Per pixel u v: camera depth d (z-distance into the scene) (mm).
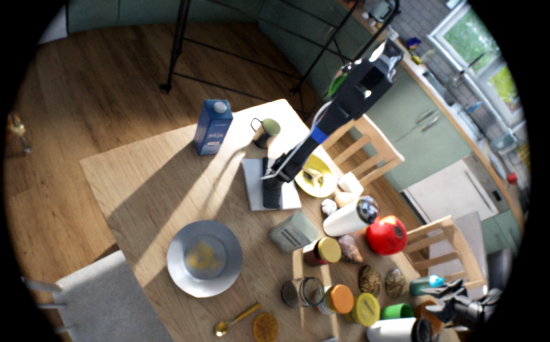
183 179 695
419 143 2027
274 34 2691
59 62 1478
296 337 610
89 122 1391
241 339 554
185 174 706
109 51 1720
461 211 1951
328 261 649
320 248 659
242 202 743
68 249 1042
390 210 2242
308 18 2310
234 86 2133
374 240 826
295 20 2423
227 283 590
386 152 1128
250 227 713
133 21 1944
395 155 1100
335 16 2108
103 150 1352
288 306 645
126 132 1473
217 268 611
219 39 2403
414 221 2335
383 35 1967
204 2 2161
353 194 885
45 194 1098
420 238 2248
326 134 610
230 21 2654
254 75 2344
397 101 2030
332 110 571
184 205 659
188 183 696
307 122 2339
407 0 2054
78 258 1045
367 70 500
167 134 745
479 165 1717
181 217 640
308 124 2331
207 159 764
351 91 535
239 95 2103
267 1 2564
